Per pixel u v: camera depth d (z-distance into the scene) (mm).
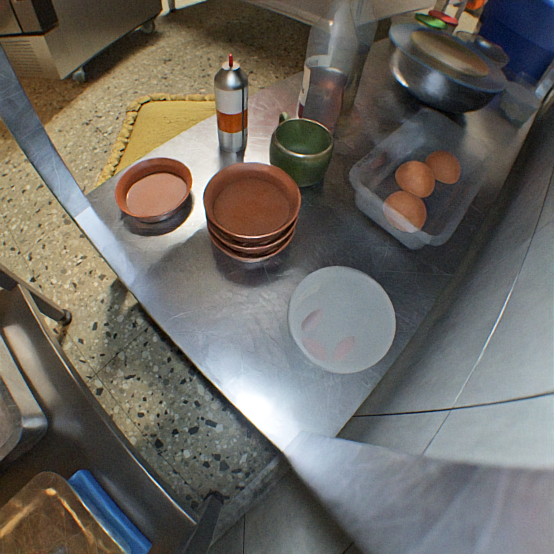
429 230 487
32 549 223
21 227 716
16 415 277
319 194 499
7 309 425
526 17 748
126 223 451
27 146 310
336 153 545
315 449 224
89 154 839
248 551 305
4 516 229
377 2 1059
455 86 526
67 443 354
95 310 641
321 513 261
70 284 661
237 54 1129
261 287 422
